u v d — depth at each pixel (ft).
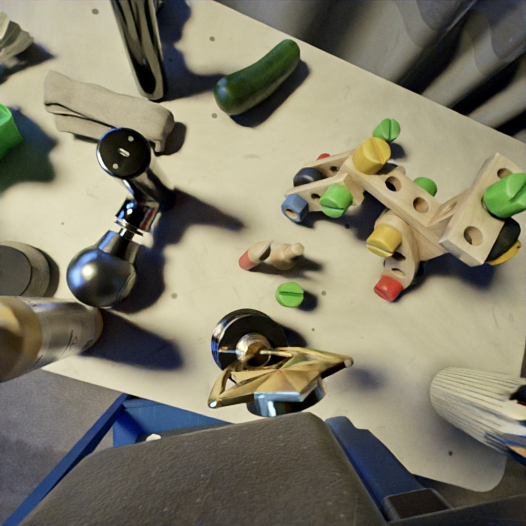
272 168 1.341
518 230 0.820
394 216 0.990
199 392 1.174
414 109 1.510
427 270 1.411
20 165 1.164
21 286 1.026
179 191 1.257
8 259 1.029
